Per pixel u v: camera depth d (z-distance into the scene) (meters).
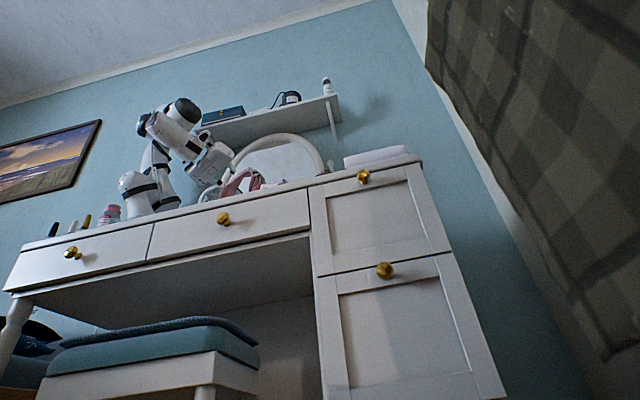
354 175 0.793
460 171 1.240
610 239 0.233
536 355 0.863
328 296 0.638
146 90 2.127
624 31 0.189
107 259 0.817
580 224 0.261
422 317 0.586
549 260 0.322
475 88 0.402
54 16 2.042
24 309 0.836
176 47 2.269
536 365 0.851
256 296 1.012
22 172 1.882
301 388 0.912
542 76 0.275
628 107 0.193
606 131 0.218
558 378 0.826
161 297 0.939
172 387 0.602
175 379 0.609
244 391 0.732
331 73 1.781
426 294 0.607
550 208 0.292
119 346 0.657
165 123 1.027
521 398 0.820
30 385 0.935
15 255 1.521
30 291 0.840
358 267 0.658
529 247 0.956
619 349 0.239
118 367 0.640
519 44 0.296
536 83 0.287
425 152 1.329
